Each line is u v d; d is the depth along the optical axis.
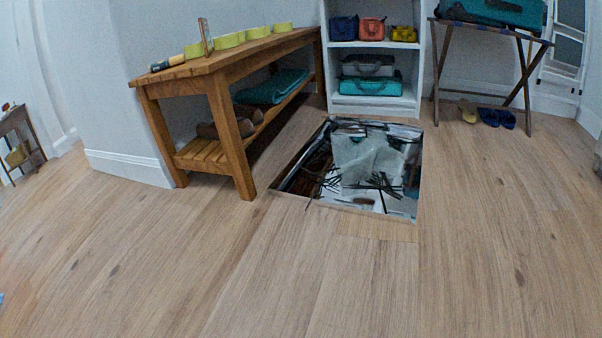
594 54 0.767
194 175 0.945
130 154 0.864
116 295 0.472
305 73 1.413
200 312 0.465
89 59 0.625
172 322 0.434
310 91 1.661
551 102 1.135
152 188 0.891
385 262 0.556
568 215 0.526
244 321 0.452
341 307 0.471
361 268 0.551
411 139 1.008
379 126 1.147
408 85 1.389
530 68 0.862
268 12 1.410
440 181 0.779
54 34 0.598
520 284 0.412
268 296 0.506
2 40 0.616
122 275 0.533
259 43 0.750
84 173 1.066
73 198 0.862
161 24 0.711
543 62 0.977
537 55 0.777
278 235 0.662
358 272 0.543
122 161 0.898
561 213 0.543
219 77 0.564
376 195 0.759
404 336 0.393
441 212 0.664
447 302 0.436
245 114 0.898
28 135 1.168
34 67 0.962
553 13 0.790
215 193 0.838
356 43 1.066
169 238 0.664
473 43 1.170
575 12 0.687
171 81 0.604
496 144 0.933
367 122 1.160
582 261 0.376
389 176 0.830
